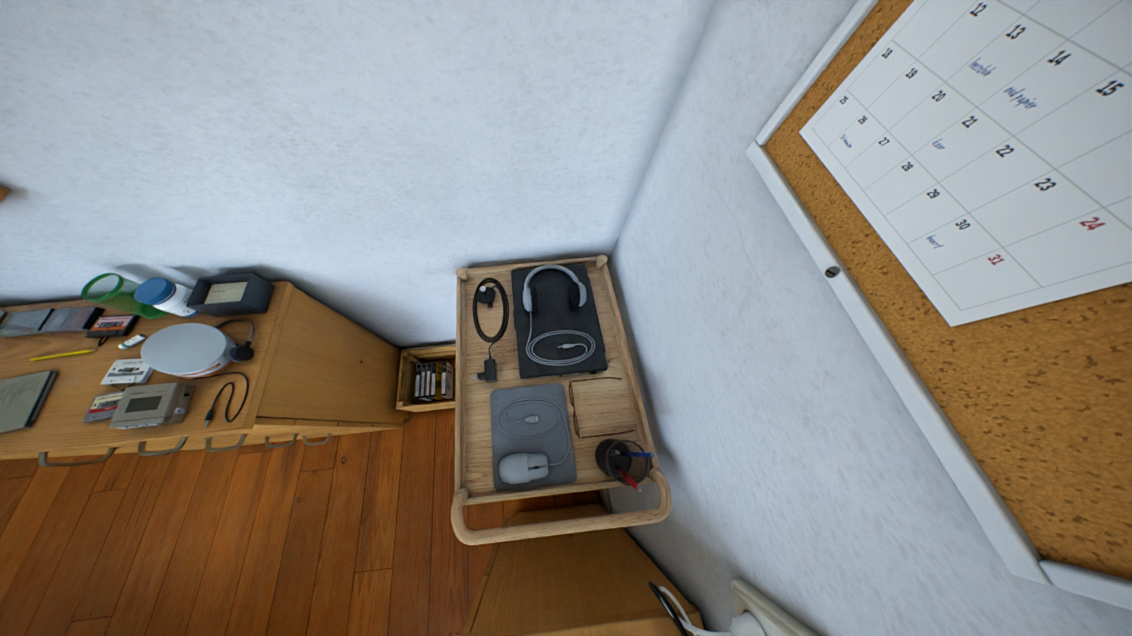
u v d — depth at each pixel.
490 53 0.335
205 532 1.136
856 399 0.215
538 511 1.134
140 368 0.593
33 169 0.404
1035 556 0.136
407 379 1.240
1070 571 0.126
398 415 1.191
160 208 0.485
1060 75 0.118
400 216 0.557
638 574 0.583
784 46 0.242
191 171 0.430
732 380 0.346
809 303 0.243
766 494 0.311
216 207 0.494
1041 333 0.130
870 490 0.212
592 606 0.497
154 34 0.292
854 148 0.192
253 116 0.370
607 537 0.790
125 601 1.051
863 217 0.192
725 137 0.317
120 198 0.460
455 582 1.061
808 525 0.265
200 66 0.319
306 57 0.321
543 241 0.678
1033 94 0.125
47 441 0.545
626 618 0.449
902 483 0.193
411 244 0.639
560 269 0.686
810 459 0.256
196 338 0.559
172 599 1.052
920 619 0.190
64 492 1.200
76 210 0.472
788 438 0.277
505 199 0.545
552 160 0.476
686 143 0.388
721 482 0.387
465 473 0.540
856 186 0.193
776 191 0.248
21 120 0.349
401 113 0.385
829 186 0.210
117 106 0.345
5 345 0.629
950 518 0.171
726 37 0.302
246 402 0.571
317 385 0.759
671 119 0.417
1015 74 0.129
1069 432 0.125
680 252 0.429
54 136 0.368
